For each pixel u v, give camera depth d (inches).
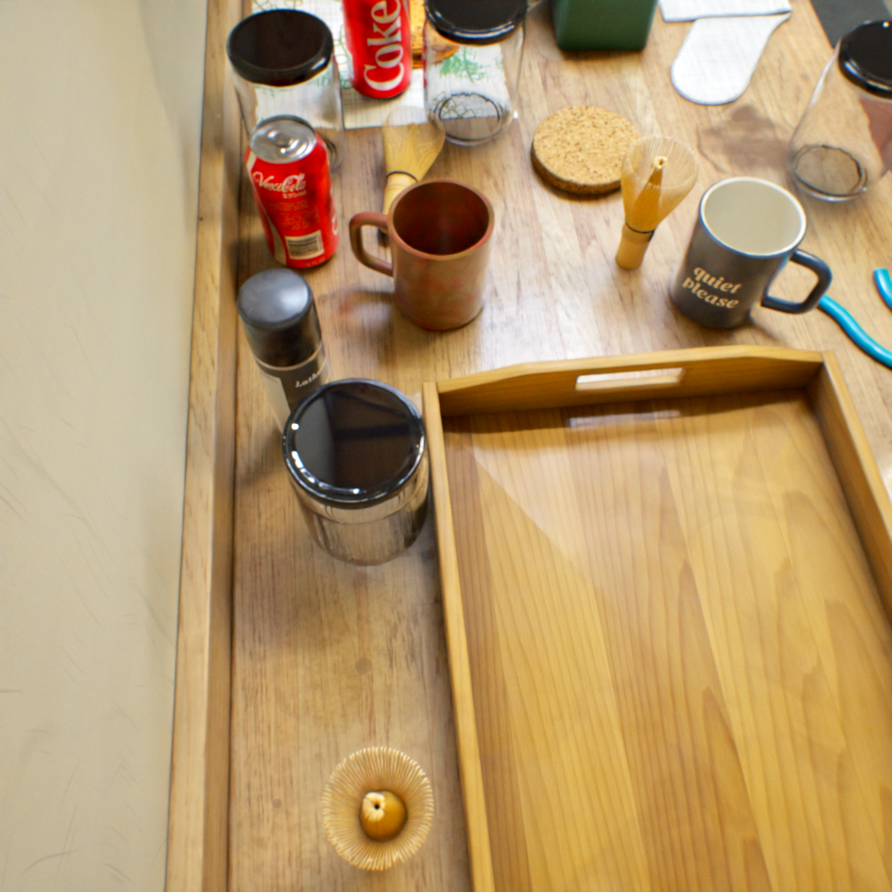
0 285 12.24
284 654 21.92
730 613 22.11
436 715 21.21
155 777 17.40
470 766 19.01
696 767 20.32
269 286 19.49
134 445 17.87
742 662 21.51
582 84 32.19
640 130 31.03
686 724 20.79
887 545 21.79
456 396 23.89
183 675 19.35
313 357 20.73
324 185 25.14
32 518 12.64
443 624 22.31
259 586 22.78
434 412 23.35
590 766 20.32
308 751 20.79
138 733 16.58
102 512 15.62
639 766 20.33
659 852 19.45
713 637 21.81
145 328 19.42
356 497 18.55
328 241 27.10
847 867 19.31
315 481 18.72
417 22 32.51
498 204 29.30
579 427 24.73
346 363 26.17
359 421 19.46
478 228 25.59
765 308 26.37
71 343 14.79
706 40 33.22
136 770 16.29
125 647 16.25
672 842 19.55
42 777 12.25
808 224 28.91
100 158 17.23
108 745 14.94
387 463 18.95
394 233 23.76
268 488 24.15
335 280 27.70
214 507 21.51
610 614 22.09
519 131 30.99
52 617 13.06
